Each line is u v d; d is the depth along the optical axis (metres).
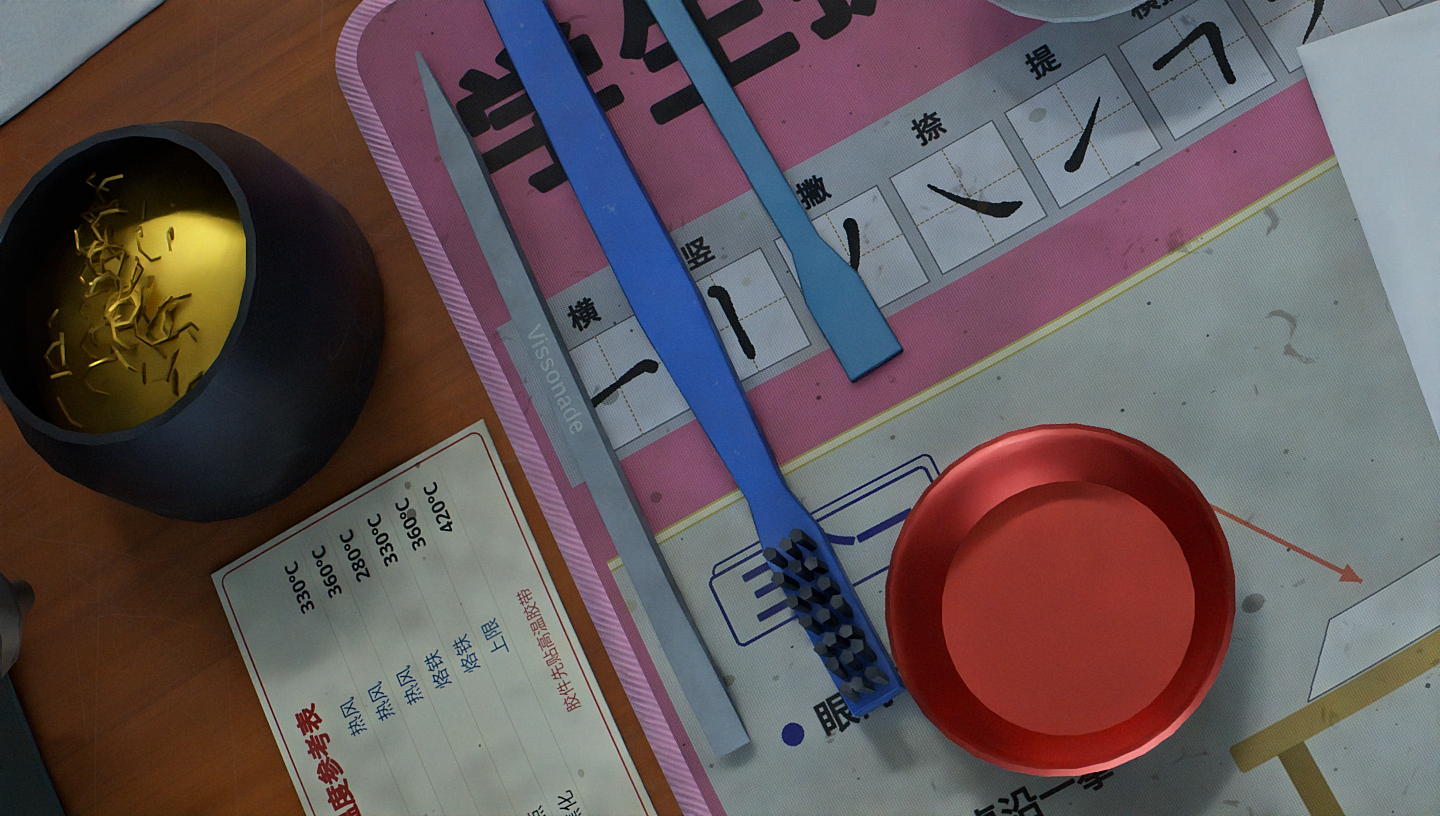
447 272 0.415
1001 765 0.389
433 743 0.405
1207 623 0.399
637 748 0.405
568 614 0.408
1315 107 0.418
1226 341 0.412
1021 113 0.418
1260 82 0.418
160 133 0.374
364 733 0.405
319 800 0.403
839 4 0.421
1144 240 0.415
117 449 0.369
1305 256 0.414
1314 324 0.412
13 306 0.388
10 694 0.396
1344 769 0.402
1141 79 0.419
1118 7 0.418
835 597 0.390
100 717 0.406
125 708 0.406
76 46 0.423
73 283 0.385
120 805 0.404
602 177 0.410
